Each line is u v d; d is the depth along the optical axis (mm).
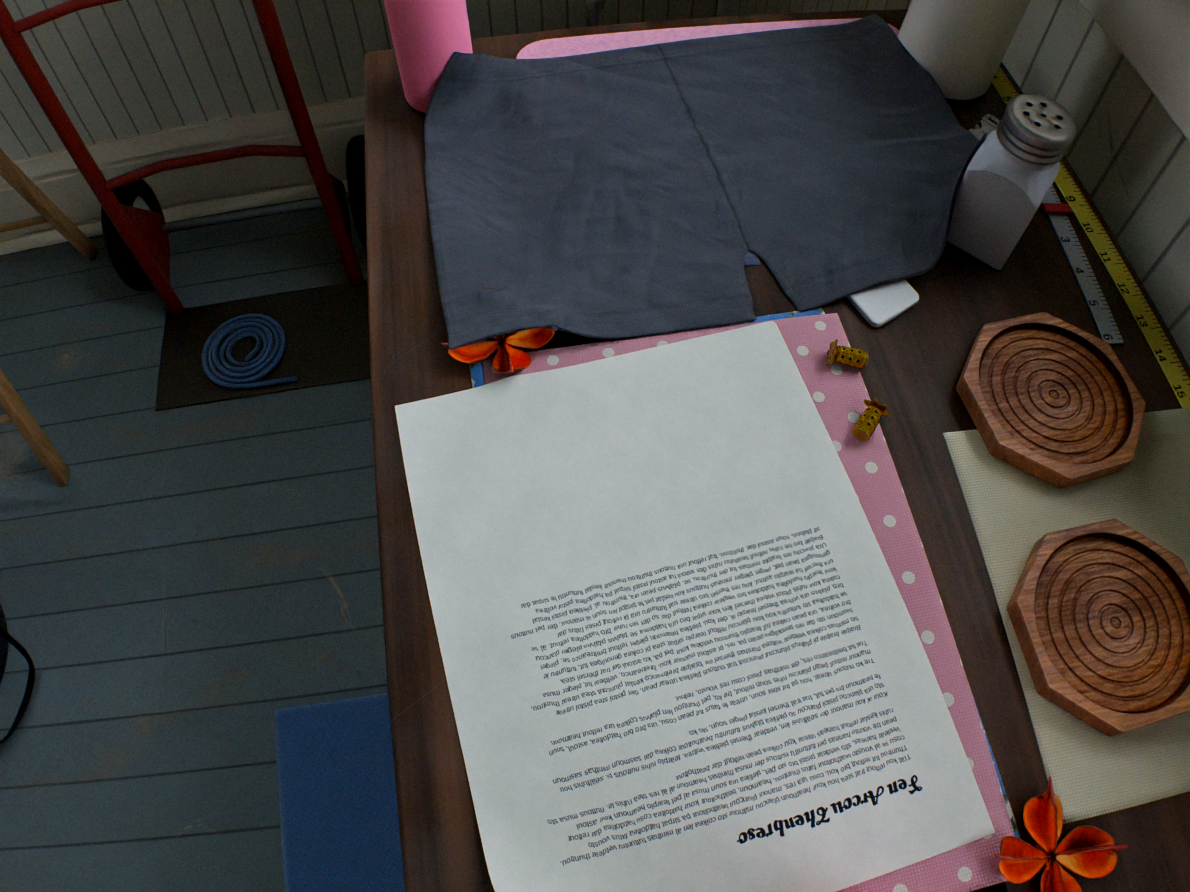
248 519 1214
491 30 1316
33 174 1346
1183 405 443
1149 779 346
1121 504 413
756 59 570
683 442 428
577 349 455
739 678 371
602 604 388
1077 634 372
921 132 537
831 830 340
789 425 433
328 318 1381
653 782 350
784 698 367
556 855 336
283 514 1219
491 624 384
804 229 497
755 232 494
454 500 413
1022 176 431
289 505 1225
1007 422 427
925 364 454
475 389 443
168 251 1372
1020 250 495
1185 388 448
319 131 1407
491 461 423
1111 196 565
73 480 1243
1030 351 449
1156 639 370
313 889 977
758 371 448
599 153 522
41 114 1267
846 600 388
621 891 329
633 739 359
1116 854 332
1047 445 419
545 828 341
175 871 981
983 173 443
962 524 408
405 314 468
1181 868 327
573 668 373
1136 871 328
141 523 1209
